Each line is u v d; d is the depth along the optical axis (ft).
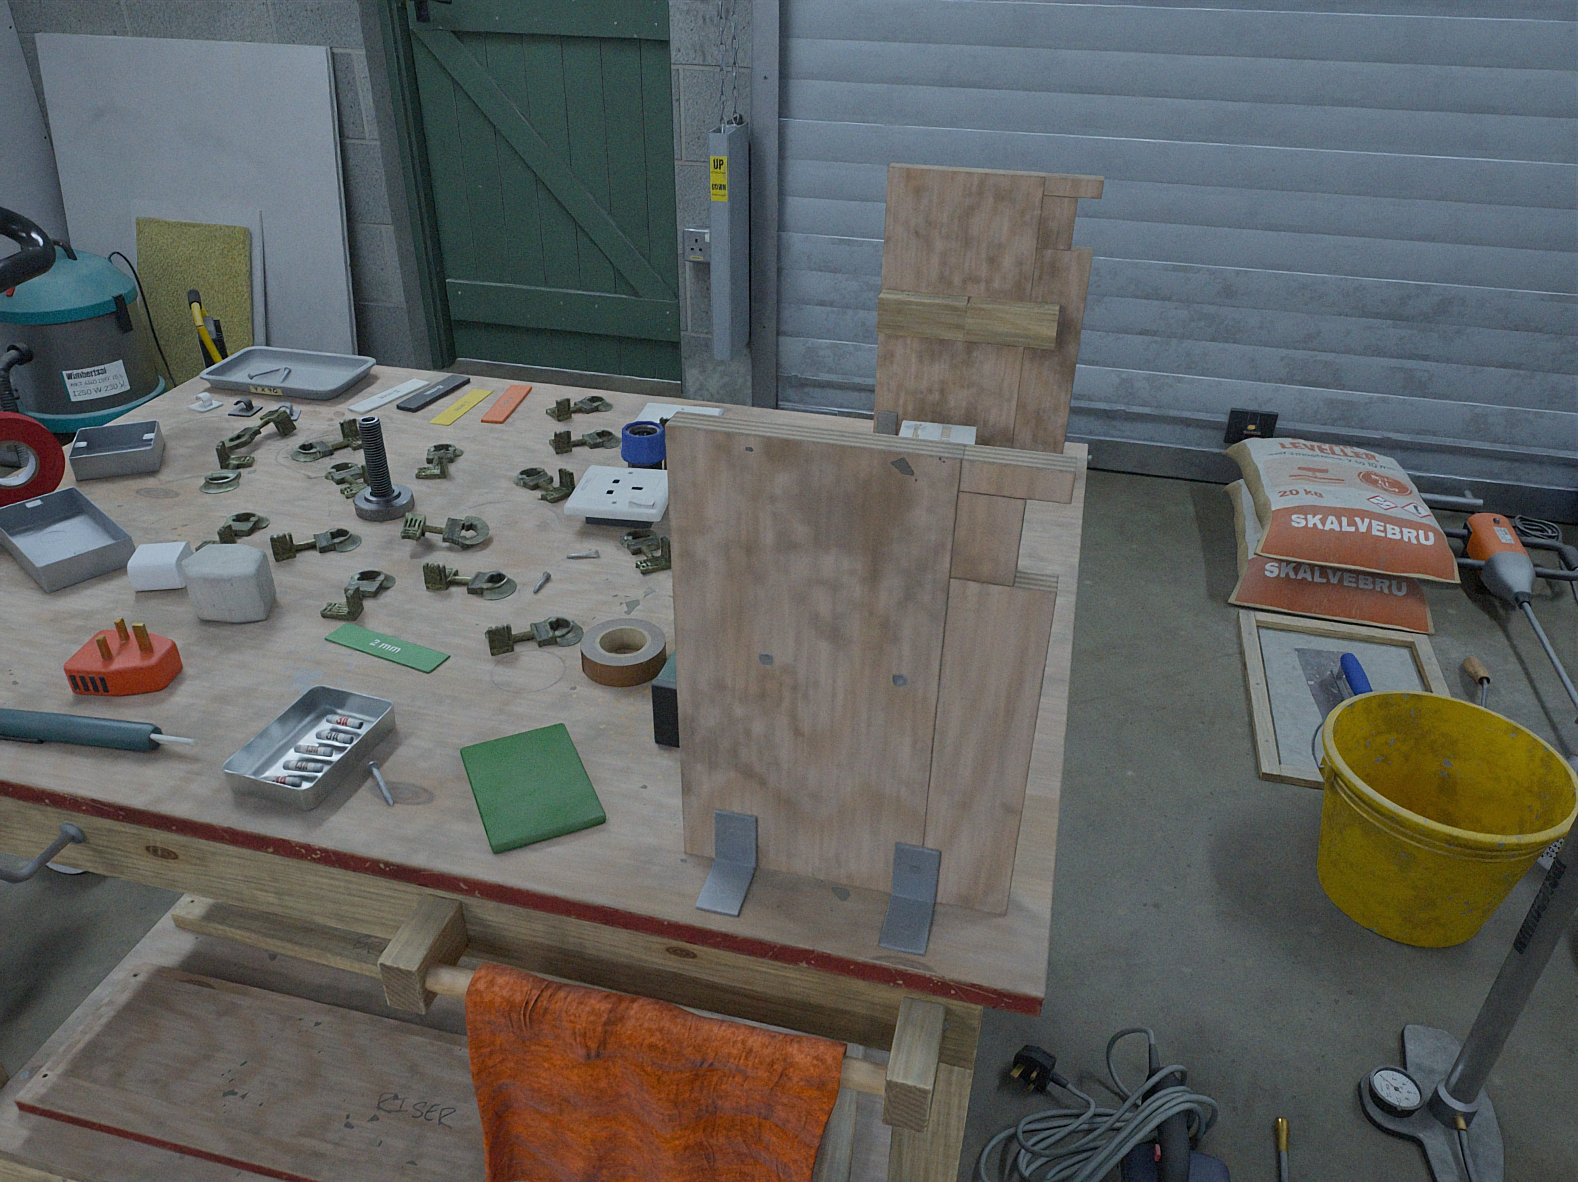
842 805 2.097
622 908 2.143
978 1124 4.646
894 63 8.722
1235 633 7.714
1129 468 9.721
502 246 11.113
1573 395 8.652
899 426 3.834
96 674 2.633
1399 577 7.789
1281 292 8.800
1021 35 8.414
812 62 8.864
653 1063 2.104
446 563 3.203
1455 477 9.091
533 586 3.105
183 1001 3.854
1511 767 5.573
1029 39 8.415
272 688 2.704
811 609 1.897
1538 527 8.905
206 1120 3.488
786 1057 2.040
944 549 1.779
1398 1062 4.913
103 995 3.943
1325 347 8.924
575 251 10.950
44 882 5.700
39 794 2.421
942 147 8.911
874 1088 2.023
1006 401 3.698
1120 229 8.888
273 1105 3.533
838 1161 3.378
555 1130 2.320
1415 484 9.195
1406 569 7.563
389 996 2.221
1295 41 8.010
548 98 10.279
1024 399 3.680
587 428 3.997
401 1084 3.599
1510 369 8.679
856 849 2.143
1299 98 8.179
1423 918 5.315
